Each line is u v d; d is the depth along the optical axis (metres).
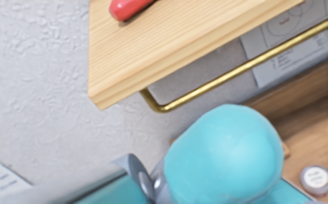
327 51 0.627
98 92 0.261
